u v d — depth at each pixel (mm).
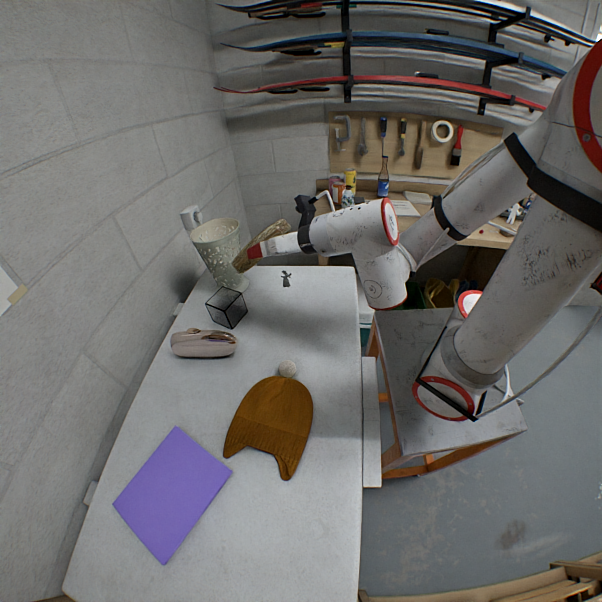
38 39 196
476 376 287
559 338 1383
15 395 279
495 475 887
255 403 489
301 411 475
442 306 1550
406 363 577
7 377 268
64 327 403
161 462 403
